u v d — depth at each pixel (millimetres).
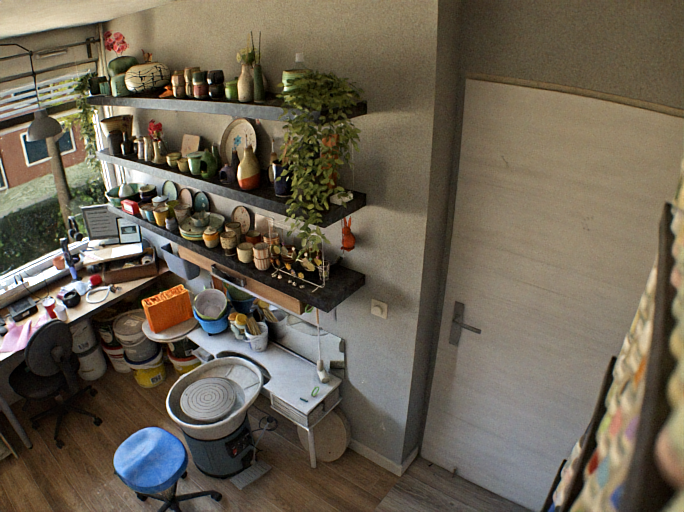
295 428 2653
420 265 1672
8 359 2102
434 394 2147
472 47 1379
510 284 1644
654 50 1025
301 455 2472
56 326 2231
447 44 1327
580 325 1517
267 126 1871
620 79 1127
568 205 1381
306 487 2278
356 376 2203
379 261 1793
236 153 1869
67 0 1183
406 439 2217
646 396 337
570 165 1323
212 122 2093
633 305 1355
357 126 1587
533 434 1852
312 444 2268
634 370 574
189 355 2848
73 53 2388
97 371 2973
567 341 1577
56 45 2275
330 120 1389
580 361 1570
